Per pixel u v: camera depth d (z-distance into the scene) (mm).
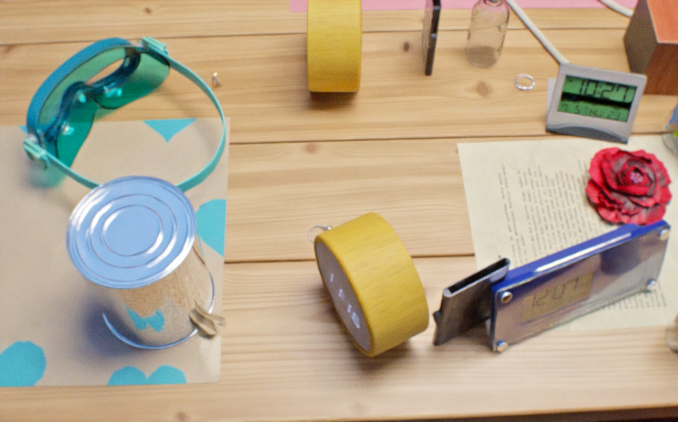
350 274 636
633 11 875
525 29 923
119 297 633
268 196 801
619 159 797
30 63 891
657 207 784
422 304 651
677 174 817
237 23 922
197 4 938
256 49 901
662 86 858
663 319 734
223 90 871
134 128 843
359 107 859
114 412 688
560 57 886
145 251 636
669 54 816
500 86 875
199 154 826
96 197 661
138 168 817
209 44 905
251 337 725
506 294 660
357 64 796
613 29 922
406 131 843
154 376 704
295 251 770
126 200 661
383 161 824
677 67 832
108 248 637
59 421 683
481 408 692
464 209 795
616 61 896
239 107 859
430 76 882
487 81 879
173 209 656
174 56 896
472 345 722
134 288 617
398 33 915
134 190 666
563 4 940
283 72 884
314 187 807
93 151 828
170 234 644
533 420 707
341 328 730
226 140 835
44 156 763
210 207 794
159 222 649
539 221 788
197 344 720
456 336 725
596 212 793
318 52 789
